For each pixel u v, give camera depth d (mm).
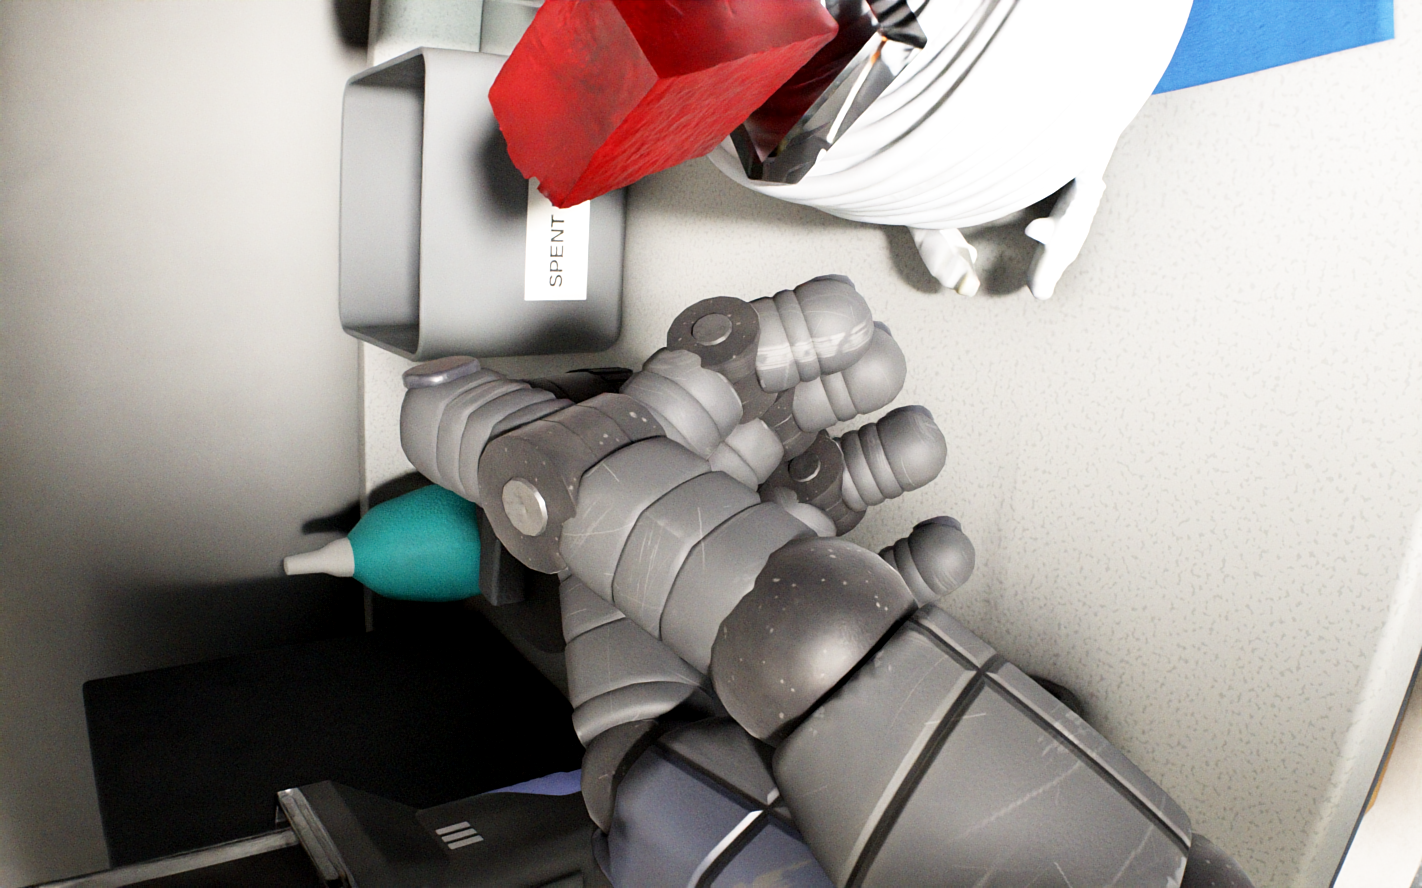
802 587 93
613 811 106
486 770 421
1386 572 181
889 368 157
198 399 492
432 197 342
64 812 496
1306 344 191
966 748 84
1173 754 226
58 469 454
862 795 85
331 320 527
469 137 345
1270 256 195
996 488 264
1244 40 190
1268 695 205
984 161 206
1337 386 186
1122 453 231
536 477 105
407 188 447
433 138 337
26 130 398
